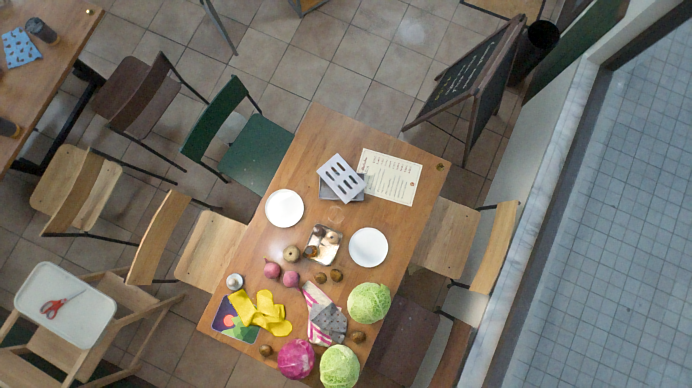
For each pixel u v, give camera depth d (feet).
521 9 9.064
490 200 7.872
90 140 8.417
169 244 8.035
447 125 8.554
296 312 5.454
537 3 9.096
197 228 6.612
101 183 6.734
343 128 5.942
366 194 5.763
